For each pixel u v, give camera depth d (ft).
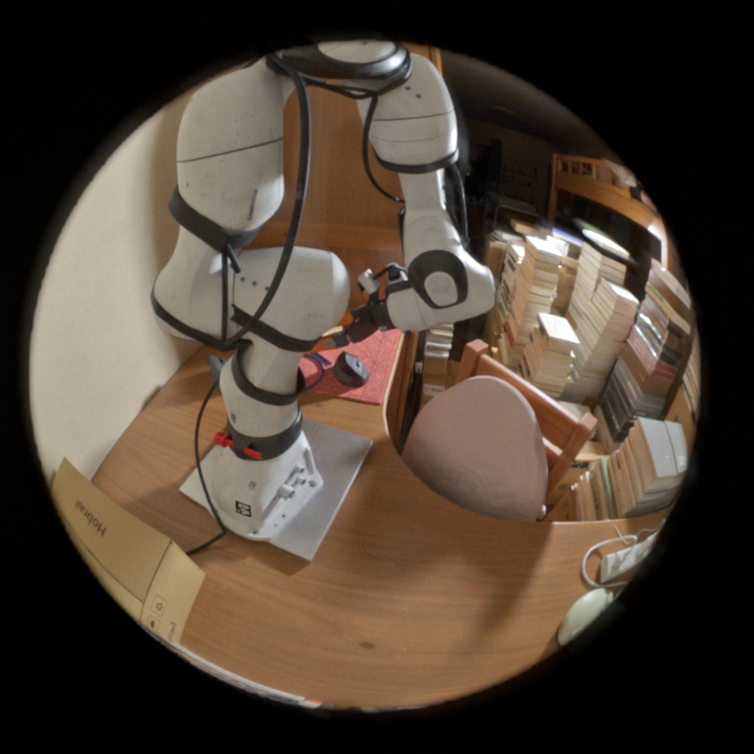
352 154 2.577
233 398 1.394
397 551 1.593
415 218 1.663
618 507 1.898
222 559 1.453
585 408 4.015
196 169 0.712
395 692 0.872
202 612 1.157
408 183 1.478
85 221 1.187
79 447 1.541
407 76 0.664
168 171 1.863
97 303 1.616
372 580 1.451
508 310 5.683
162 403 2.358
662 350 2.461
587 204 12.514
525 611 1.221
